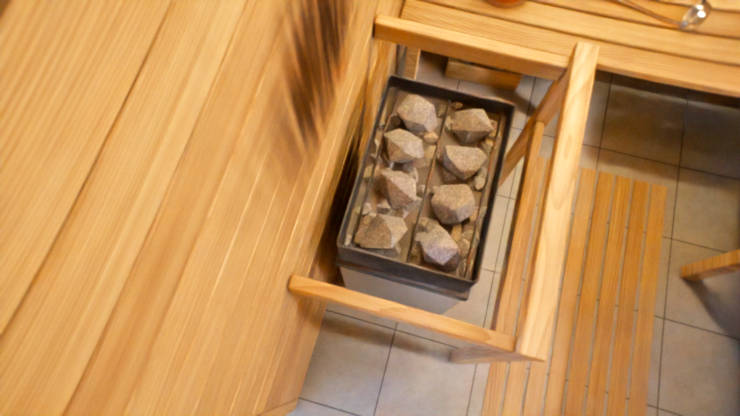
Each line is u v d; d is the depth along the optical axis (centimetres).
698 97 204.3
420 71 207.1
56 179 29.9
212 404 72.6
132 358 44.9
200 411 68.0
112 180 35.0
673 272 182.7
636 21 161.6
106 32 30.8
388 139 116.0
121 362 43.2
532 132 139.2
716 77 155.1
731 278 182.3
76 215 32.4
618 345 174.1
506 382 170.4
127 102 34.7
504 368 171.2
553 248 97.2
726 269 163.0
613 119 201.1
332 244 149.7
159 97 38.0
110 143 33.8
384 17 119.0
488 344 96.5
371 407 167.5
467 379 170.5
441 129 119.8
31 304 30.9
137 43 33.9
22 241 28.8
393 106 121.6
